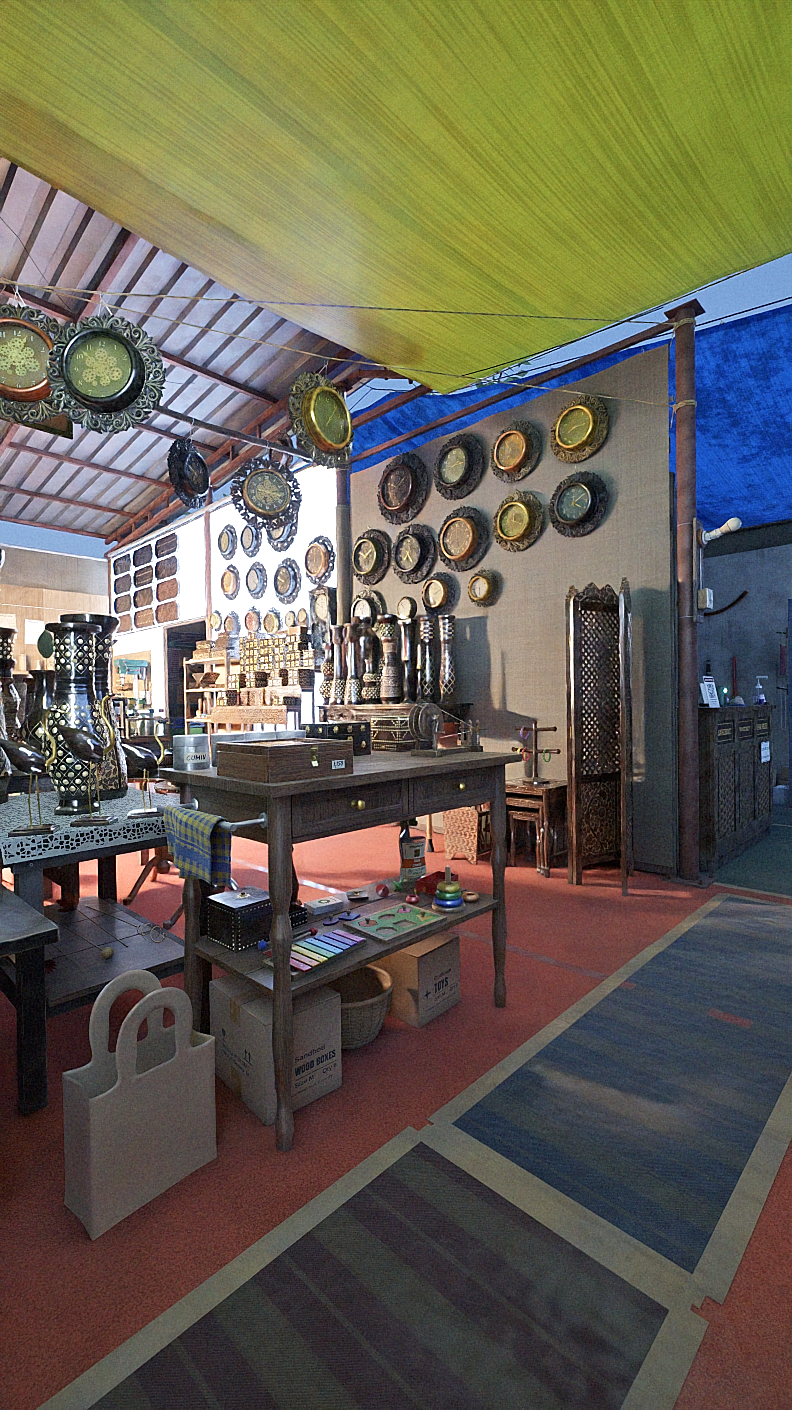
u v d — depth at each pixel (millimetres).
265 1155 1197
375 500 4440
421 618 3884
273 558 5390
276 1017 1200
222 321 4297
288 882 1202
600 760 3004
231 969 1333
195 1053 1166
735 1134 1235
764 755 3770
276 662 4944
